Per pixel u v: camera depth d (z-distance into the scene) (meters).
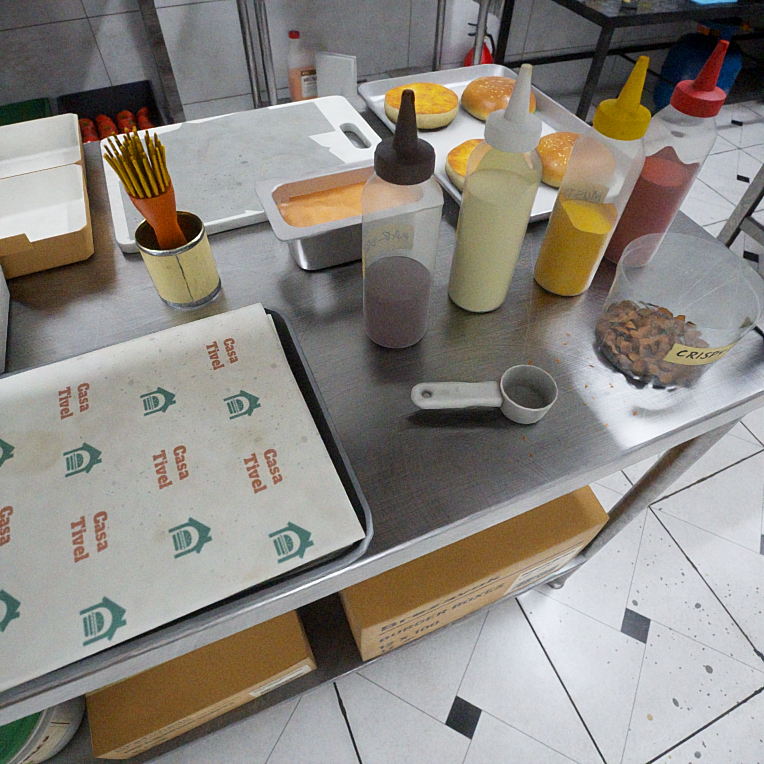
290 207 0.532
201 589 0.316
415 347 0.473
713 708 1.024
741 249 1.974
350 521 0.346
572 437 0.417
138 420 0.391
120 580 0.318
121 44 1.830
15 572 0.318
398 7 2.113
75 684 0.308
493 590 0.815
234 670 0.743
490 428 0.421
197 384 0.414
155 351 0.434
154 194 0.386
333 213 0.526
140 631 0.300
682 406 0.439
